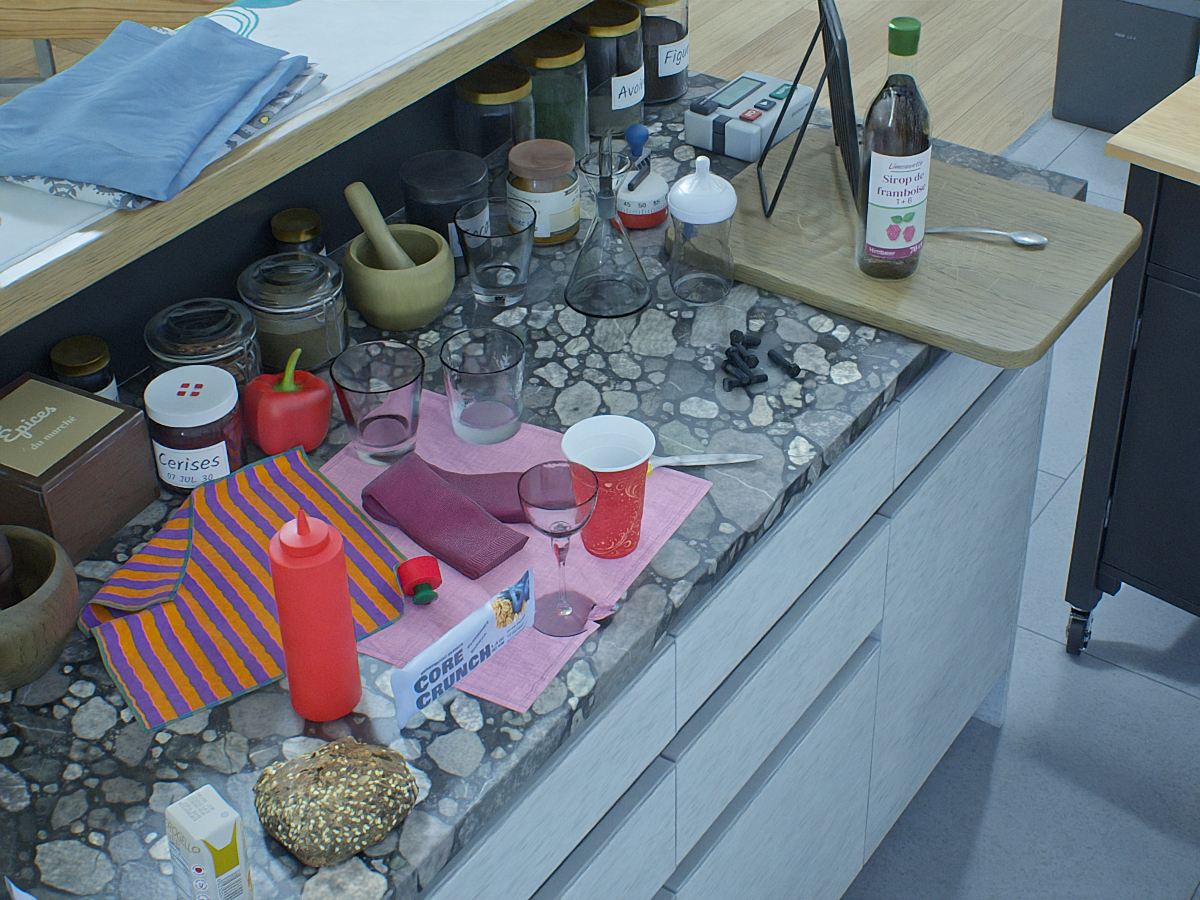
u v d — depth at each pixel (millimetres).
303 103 1752
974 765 2637
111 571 1596
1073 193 2184
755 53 4667
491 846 1449
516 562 1609
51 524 1557
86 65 1766
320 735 1435
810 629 1910
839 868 2242
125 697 1466
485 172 1980
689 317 1947
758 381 1841
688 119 2254
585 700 1481
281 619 1402
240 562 1604
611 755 1587
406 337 1909
